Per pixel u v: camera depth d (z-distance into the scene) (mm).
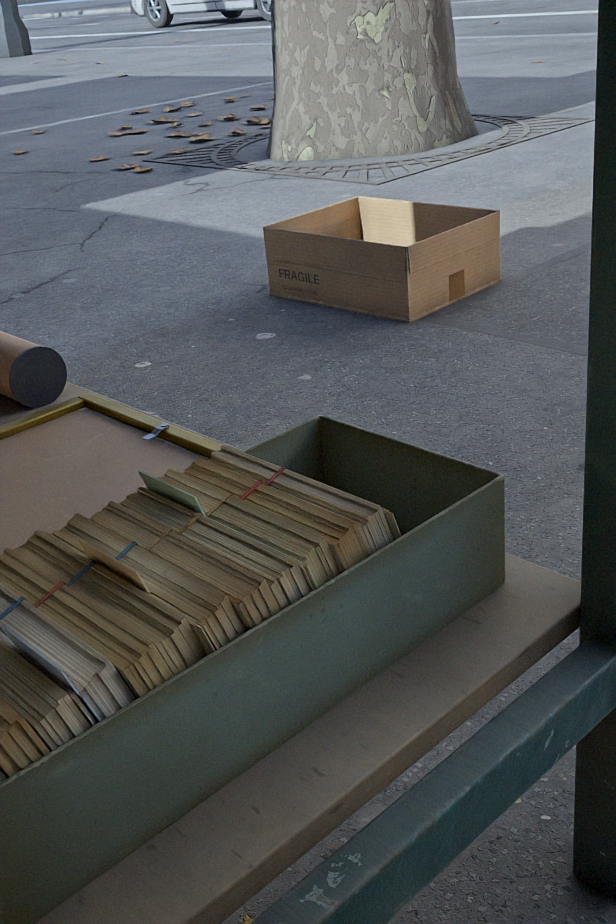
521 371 1569
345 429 704
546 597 629
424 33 3334
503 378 1551
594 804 672
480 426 1403
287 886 730
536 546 1110
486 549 620
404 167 3164
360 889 468
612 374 538
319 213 2107
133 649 464
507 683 581
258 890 468
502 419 1417
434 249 1823
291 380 1625
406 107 3365
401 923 693
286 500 577
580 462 1279
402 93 3356
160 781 474
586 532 591
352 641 550
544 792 788
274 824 482
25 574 531
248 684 500
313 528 553
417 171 3080
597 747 650
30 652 459
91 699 451
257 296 2064
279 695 519
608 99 483
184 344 1835
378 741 527
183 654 483
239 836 478
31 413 985
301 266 1970
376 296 1860
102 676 451
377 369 1634
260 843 473
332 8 3280
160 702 461
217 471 619
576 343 1656
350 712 549
